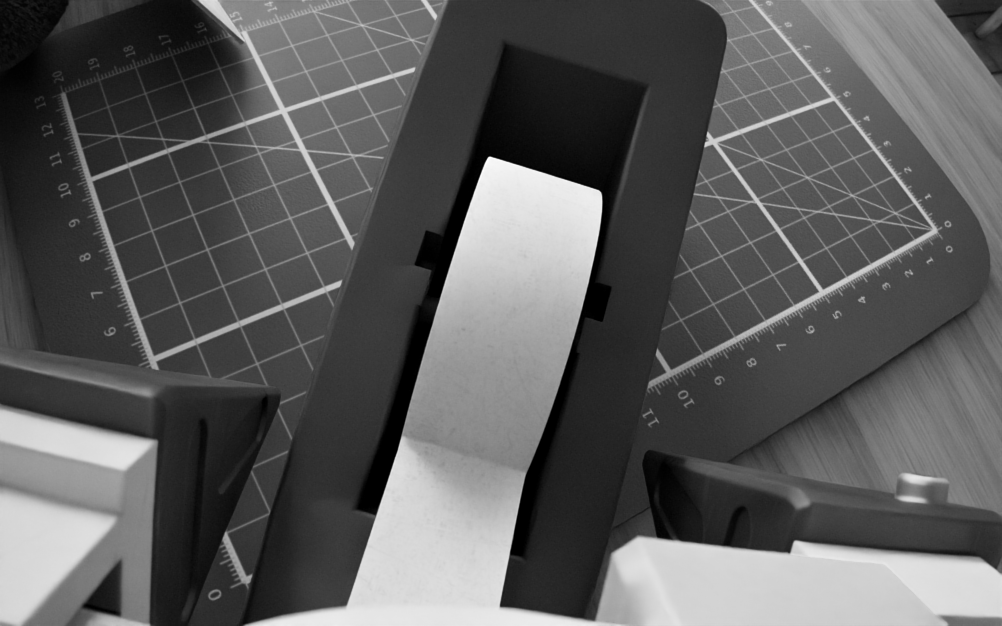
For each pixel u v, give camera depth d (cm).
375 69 21.1
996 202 23.8
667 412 18.2
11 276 17.2
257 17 21.3
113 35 20.2
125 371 8.5
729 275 20.1
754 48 24.1
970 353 21.0
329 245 18.6
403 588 10.5
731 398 18.6
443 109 14.2
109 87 19.5
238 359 17.0
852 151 22.9
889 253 21.4
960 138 24.8
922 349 20.7
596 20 14.6
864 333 20.1
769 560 5.7
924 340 20.9
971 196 23.7
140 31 20.4
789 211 21.4
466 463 12.1
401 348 13.4
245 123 19.7
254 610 11.2
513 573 12.6
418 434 12.1
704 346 19.1
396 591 10.4
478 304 11.5
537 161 16.3
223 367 16.9
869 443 19.2
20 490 6.3
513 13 14.5
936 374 20.4
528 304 11.6
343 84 20.7
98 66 19.7
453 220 15.5
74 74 19.5
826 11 26.3
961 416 20.0
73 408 7.1
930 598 6.6
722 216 20.9
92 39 20.1
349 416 13.0
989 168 24.5
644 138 14.5
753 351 19.3
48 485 6.4
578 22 14.6
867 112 23.8
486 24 14.5
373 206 13.8
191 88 19.9
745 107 22.8
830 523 7.6
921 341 20.8
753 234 20.8
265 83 20.3
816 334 19.8
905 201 22.4
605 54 14.6
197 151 19.1
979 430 19.9
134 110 19.3
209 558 9.7
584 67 14.6
